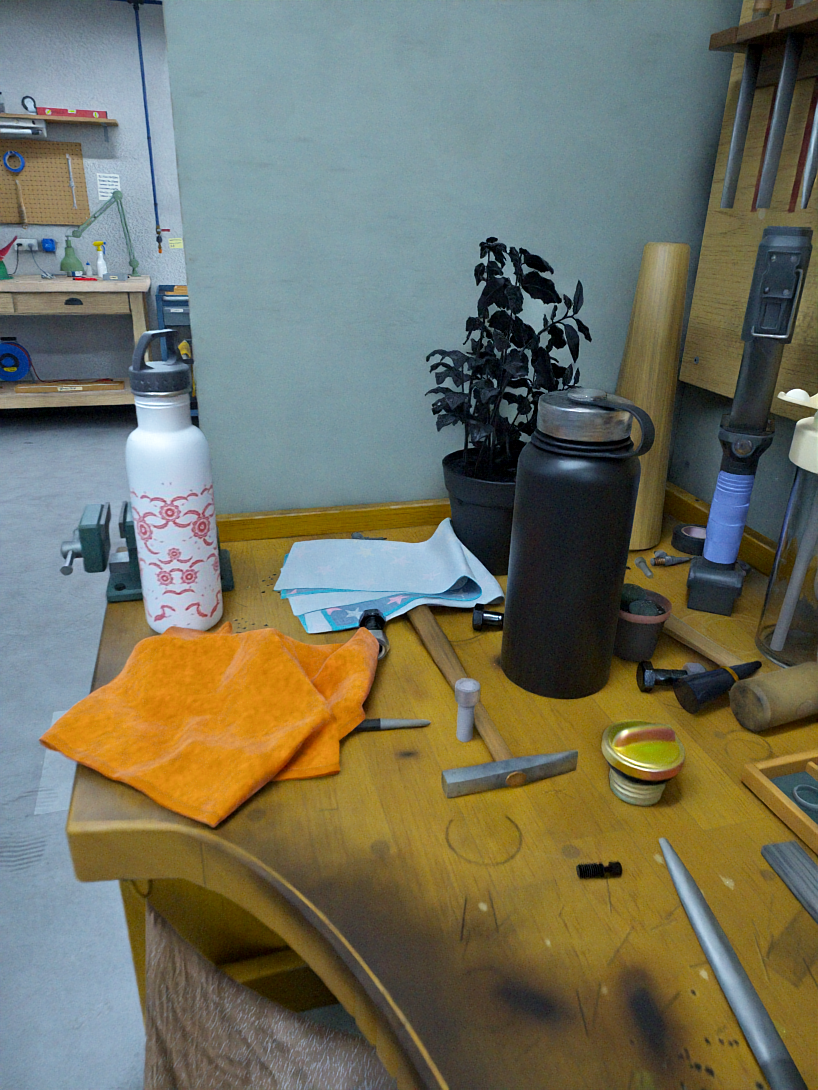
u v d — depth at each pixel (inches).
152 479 23.89
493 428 28.31
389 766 20.61
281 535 34.52
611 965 15.31
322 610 28.10
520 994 14.68
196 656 22.97
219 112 27.97
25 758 77.54
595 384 36.53
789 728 22.62
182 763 19.99
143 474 23.89
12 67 171.80
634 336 31.46
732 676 23.04
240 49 27.37
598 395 21.09
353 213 30.58
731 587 28.39
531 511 21.87
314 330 31.99
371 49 28.47
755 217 30.88
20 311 174.46
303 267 30.88
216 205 29.15
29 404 183.22
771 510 32.72
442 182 31.01
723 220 32.72
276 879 17.05
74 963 56.82
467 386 34.82
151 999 17.99
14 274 187.95
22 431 187.04
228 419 32.51
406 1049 13.78
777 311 24.63
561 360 35.56
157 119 183.10
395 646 26.29
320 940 16.09
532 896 16.81
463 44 29.22
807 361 28.89
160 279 197.14
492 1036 13.92
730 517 27.89
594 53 30.61
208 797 18.86
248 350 31.60
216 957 22.74
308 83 28.36
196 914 21.86
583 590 22.07
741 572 28.94
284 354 32.05
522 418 36.21
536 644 23.14
